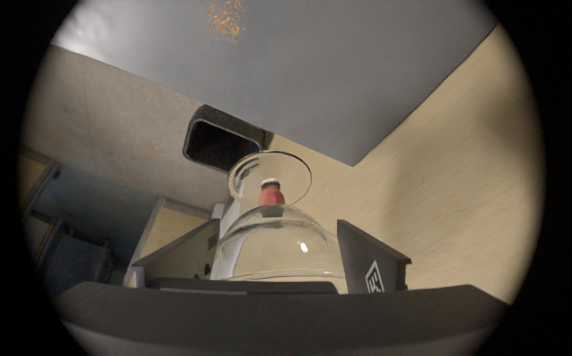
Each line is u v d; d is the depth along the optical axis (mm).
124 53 237
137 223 2450
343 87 260
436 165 227
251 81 260
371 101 271
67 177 1905
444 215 202
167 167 1732
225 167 1049
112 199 2121
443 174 217
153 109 1347
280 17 210
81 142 1571
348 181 362
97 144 1581
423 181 236
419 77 244
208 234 114
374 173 313
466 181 192
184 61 245
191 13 208
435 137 239
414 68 237
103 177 1870
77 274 2411
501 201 159
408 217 239
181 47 233
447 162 216
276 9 205
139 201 2112
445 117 234
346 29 214
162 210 1970
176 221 1972
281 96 272
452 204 198
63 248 2479
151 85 1228
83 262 2521
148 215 2298
